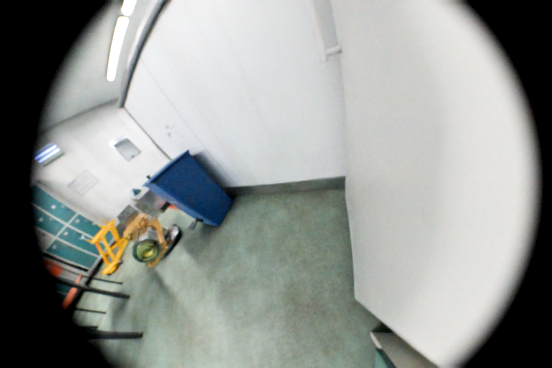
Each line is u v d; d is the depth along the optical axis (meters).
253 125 0.562
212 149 0.745
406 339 0.058
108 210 1.559
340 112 0.436
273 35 0.277
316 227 0.642
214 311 0.444
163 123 0.631
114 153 1.715
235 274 0.578
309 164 0.684
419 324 0.051
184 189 0.660
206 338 0.346
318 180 0.761
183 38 0.279
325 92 0.393
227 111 0.523
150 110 0.558
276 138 0.597
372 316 0.287
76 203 1.005
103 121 1.423
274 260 0.581
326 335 0.291
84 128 1.096
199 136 0.675
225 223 0.908
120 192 1.832
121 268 0.896
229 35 0.282
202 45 0.305
